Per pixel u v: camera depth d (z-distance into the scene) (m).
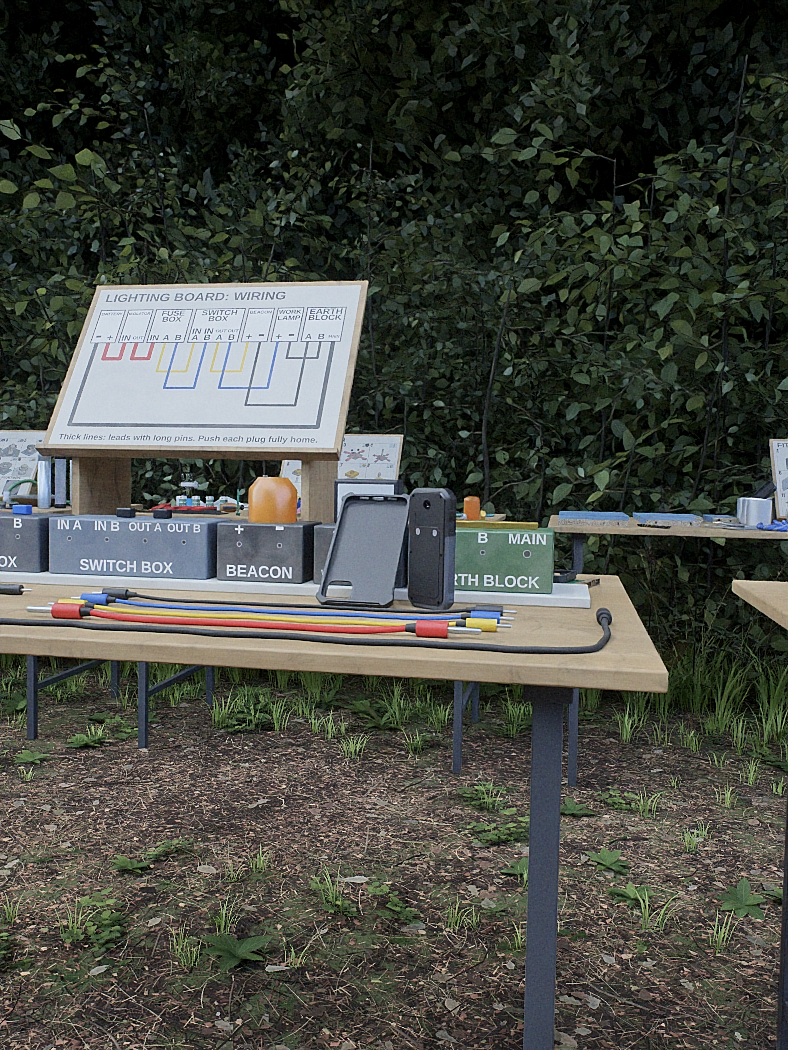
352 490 1.118
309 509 1.273
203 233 4.549
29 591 1.044
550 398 4.550
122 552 1.137
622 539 4.152
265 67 7.612
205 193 7.395
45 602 0.995
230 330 1.388
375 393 4.375
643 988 1.648
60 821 2.368
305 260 7.170
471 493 4.570
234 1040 1.476
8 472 3.599
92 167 3.368
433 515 0.981
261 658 0.763
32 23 8.495
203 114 7.888
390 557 1.039
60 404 1.366
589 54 5.265
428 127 6.909
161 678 3.784
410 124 6.430
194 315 1.414
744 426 4.316
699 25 5.403
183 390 1.344
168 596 1.059
